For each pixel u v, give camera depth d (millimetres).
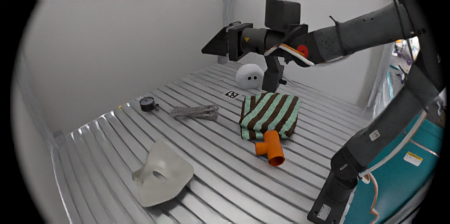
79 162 423
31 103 349
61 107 470
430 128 454
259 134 532
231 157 486
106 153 468
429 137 464
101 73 564
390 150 635
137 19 592
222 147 517
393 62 1467
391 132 214
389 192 677
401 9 145
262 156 489
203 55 925
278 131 522
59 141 460
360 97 670
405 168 587
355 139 280
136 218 322
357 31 221
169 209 353
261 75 757
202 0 778
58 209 247
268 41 380
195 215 352
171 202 368
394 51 1732
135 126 577
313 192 386
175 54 794
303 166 456
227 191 400
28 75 330
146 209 345
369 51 571
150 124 607
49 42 366
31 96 340
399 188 627
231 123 603
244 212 366
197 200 378
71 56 450
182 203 370
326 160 466
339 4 572
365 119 624
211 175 437
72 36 427
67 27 400
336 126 587
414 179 551
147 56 691
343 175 311
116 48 576
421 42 130
